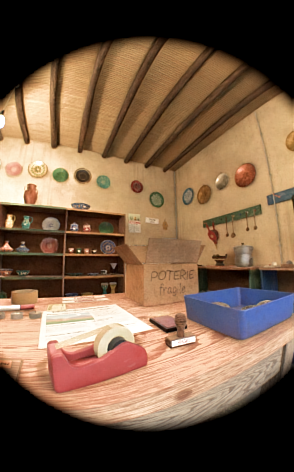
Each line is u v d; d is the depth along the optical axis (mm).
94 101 2008
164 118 2336
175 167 3679
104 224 2964
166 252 714
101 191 3045
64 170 2783
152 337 386
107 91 1886
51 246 2542
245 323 342
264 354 313
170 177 3773
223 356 287
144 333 410
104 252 2845
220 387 300
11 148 2473
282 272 1756
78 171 2890
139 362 262
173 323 440
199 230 3037
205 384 241
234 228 2391
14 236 2355
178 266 755
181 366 266
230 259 2421
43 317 499
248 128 2200
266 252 1953
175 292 729
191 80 1732
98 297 819
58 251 2599
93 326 448
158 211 3508
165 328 412
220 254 2590
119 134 2651
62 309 598
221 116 2254
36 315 486
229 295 607
